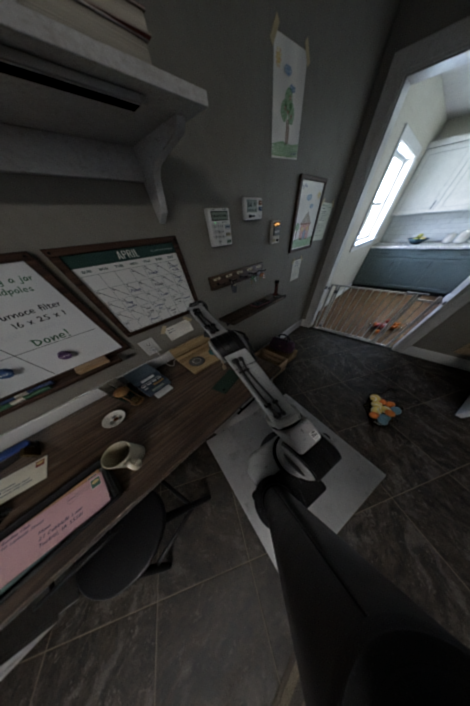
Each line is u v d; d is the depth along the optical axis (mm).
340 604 51
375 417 1145
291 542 99
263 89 537
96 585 487
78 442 571
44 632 566
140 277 575
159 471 485
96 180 401
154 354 815
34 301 431
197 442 543
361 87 812
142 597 678
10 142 299
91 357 606
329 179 1029
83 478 479
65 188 376
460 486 879
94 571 509
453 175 2045
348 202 1205
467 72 1298
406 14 716
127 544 549
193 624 624
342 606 50
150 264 575
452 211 2381
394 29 749
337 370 1603
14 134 298
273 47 496
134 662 576
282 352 1686
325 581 61
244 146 589
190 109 294
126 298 580
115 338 624
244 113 536
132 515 605
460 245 2275
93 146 362
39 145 320
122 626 631
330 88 699
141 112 273
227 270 850
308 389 1448
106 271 501
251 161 635
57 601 637
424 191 2251
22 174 332
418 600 631
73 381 553
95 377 668
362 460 470
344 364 1661
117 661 579
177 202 540
